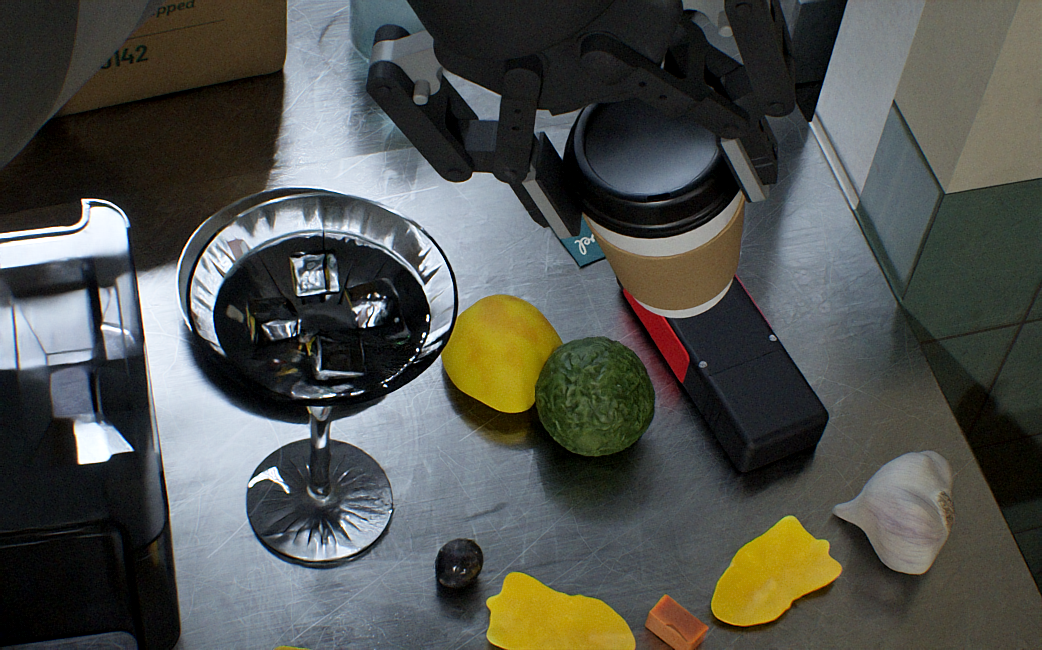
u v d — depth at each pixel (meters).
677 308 0.755
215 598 0.995
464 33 0.585
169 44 1.211
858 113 1.179
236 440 1.055
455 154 0.670
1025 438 1.364
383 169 1.184
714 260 0.721
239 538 1.019
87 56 0.334
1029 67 1.015
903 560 1.010
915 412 1.111
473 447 1.068
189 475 1.039
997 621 1.032
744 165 0.664
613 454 1.074
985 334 1.228
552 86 0.638
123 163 1.212
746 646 1.009
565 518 1.046
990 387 1.287
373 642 0.989
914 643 1.019
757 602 1.021
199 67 1.237
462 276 1.140
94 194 1.194
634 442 1.080
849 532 1.058
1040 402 1.327
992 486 1.411
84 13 0.320
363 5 1.317
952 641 1.022
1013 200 1.113
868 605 1.031
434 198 1.174
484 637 0.998
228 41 1.228
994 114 1.040
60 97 0.335
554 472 1.063
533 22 0.577
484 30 0.580
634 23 0.610
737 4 0.598
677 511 1.056
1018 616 1.035
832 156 1.228
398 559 1.021
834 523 1.060
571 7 0.577
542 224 0.707
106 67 1.206
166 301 1.108
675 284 0.729
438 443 1.067
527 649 0.989
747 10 0.598
